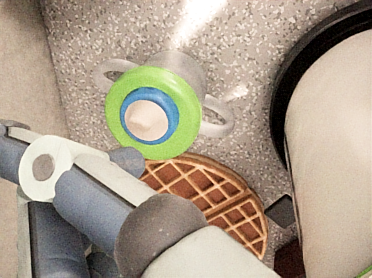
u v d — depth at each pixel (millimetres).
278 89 310
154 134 277
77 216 78
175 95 274
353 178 172
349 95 216
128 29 340
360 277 139
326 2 292
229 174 374
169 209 71
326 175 192
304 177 217
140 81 275
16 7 322
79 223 79
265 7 304
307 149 225
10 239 335
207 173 373
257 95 341
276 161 369
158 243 68
